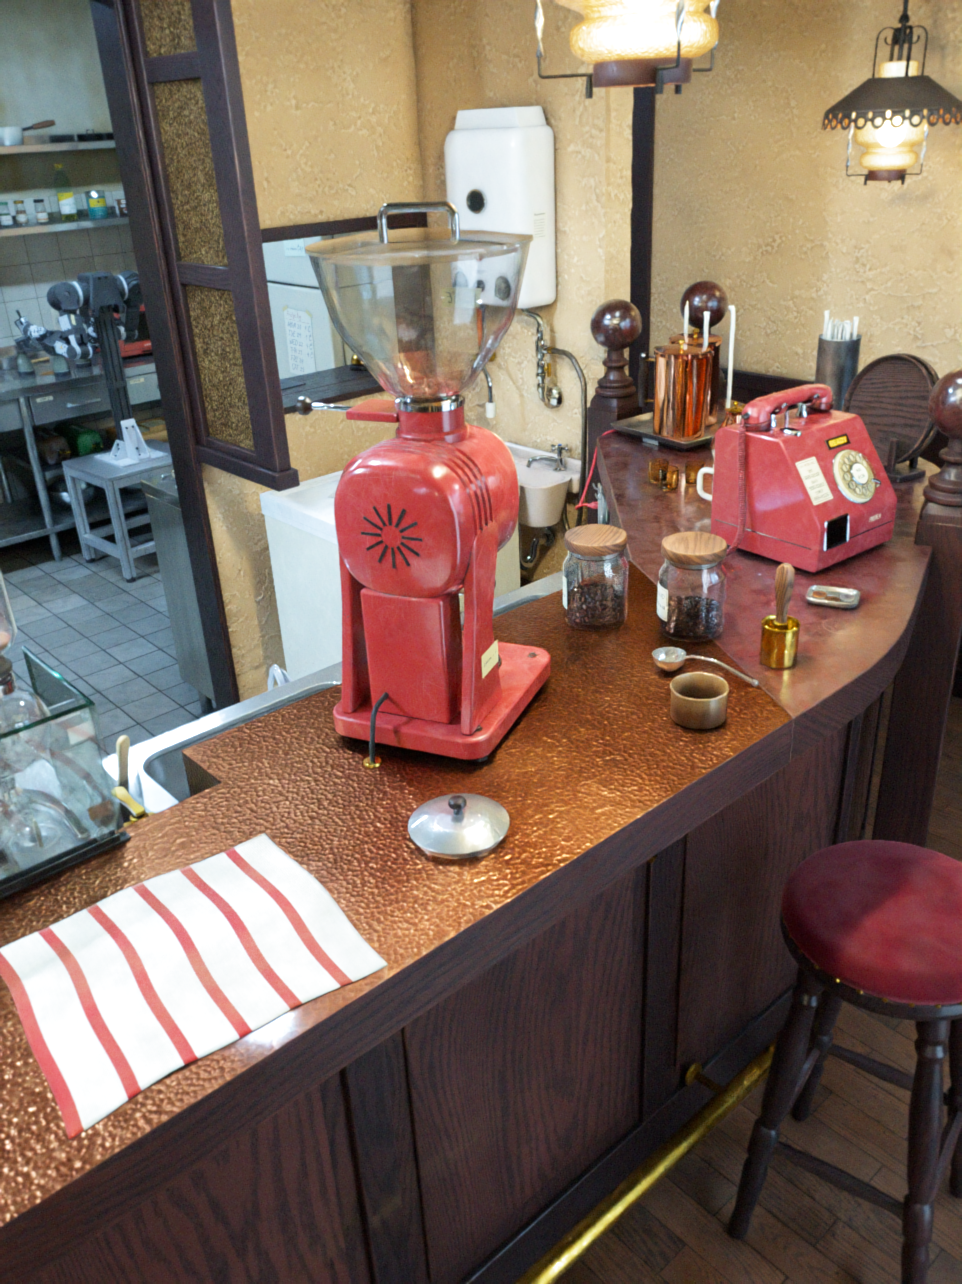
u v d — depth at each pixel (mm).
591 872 1162
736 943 1947
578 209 2651
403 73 2897
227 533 2966
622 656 1544
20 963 1023
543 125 2612
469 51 2750
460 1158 1549
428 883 1105
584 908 1568
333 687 1499
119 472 4458
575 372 2838
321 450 3091
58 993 986
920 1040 1500
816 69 3106
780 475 1758
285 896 1095
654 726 1365
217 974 999
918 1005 1429
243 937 1043
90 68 4858
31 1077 900
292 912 1073
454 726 1309
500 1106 1579
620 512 2095
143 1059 910
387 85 2876
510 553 2876
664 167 3600
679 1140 1749
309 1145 1313
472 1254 1668
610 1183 1889
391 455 1204
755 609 1666
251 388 2506
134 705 3621
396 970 994
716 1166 1948
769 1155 1721
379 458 1205
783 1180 1917
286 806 1242
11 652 4040
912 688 1990
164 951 1029
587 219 2640
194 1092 878
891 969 1432
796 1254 1793
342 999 964
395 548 1223
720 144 3416
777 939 2063
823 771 1972
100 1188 830
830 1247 1801
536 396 2980
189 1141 879
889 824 2130
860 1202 1872
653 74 1118
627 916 1658
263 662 3182
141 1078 892
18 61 4656
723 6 3256
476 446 1261
